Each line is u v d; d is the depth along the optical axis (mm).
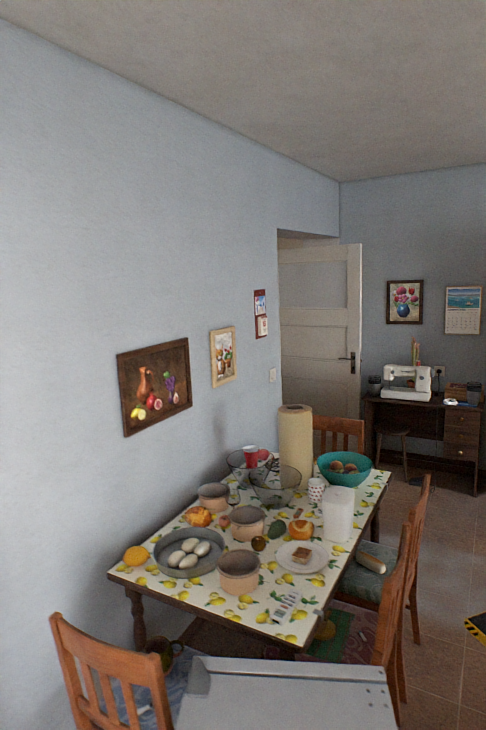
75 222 1561
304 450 2210
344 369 4128
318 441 4429
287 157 3045
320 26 1417
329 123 2371
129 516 1881
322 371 4264
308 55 1605
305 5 1300
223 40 1475
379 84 1890
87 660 1231
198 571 1642
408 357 4019
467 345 3771
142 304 1879
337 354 4157
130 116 1761
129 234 1791
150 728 1382
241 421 2684
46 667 1557
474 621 1537
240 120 2261
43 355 1479
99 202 1649
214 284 2347
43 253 1458
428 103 2141
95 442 1696
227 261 2447
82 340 1616
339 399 4228
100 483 1729
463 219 3613
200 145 2173
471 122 2463
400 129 2532
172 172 2001
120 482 1823
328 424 2924
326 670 1123
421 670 2086
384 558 2132
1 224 1331
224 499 2090
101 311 1686
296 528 1881
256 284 2755
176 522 2021
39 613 1520
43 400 1489
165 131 1945
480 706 1904
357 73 1773
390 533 3162
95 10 1278
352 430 2836
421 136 2690
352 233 4049
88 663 1233
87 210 1603
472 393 3491
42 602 1529
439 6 1336
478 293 3653
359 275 3887
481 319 3685
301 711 1022
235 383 2597
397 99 2071
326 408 4326
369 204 3934
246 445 2757
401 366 3725
